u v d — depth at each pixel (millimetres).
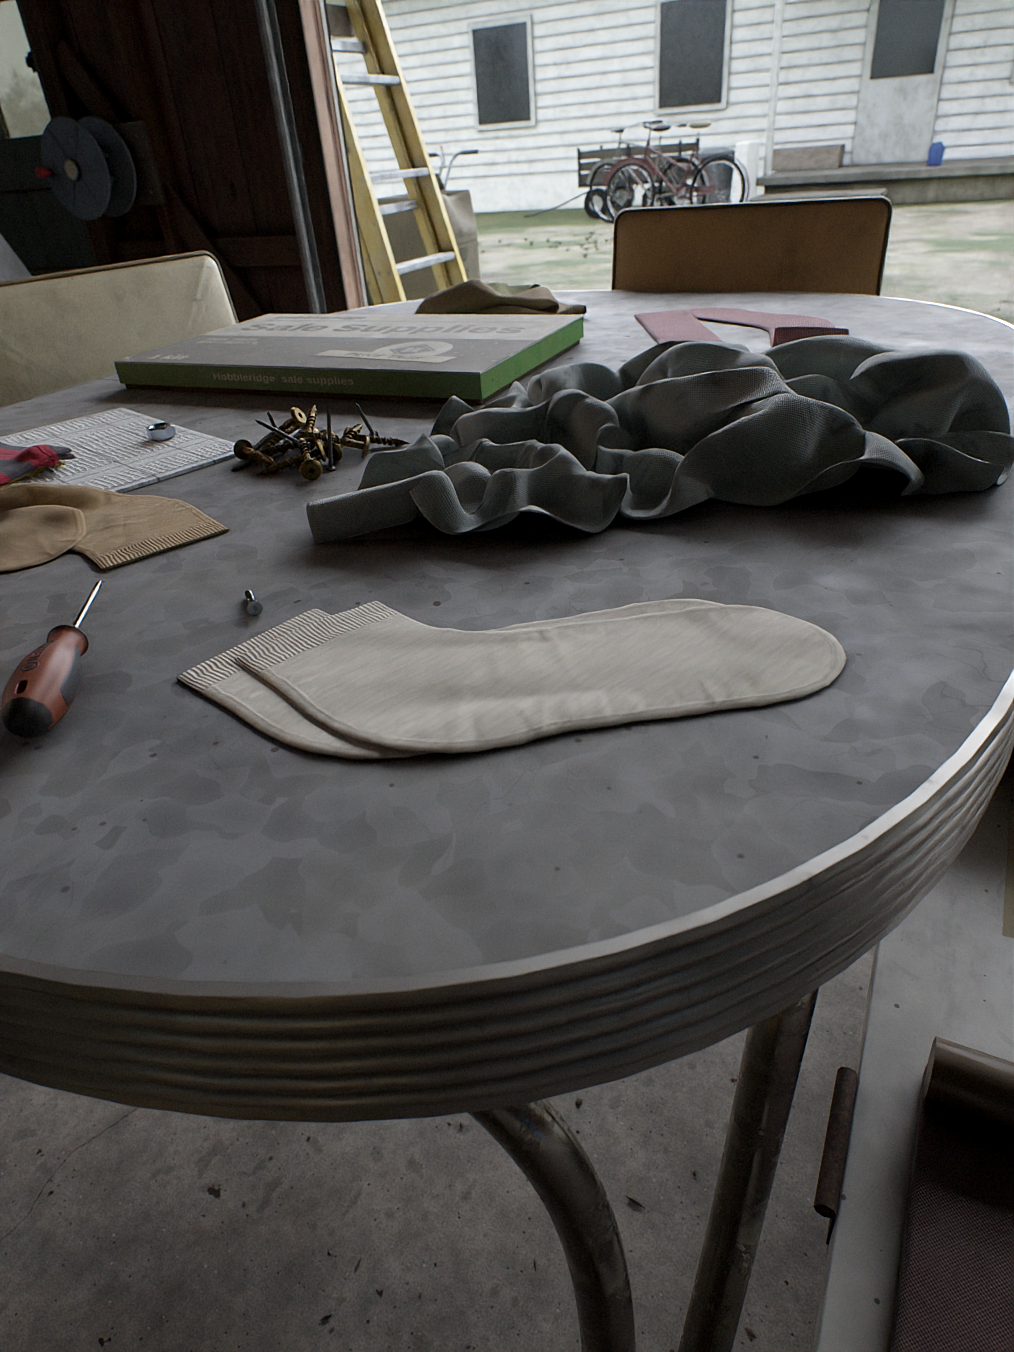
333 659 393
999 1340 402
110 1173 968
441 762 329
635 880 270
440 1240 885
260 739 350
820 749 319
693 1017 271
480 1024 250
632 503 528
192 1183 952
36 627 452
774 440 516
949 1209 451
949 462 519
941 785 297
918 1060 540
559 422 608
